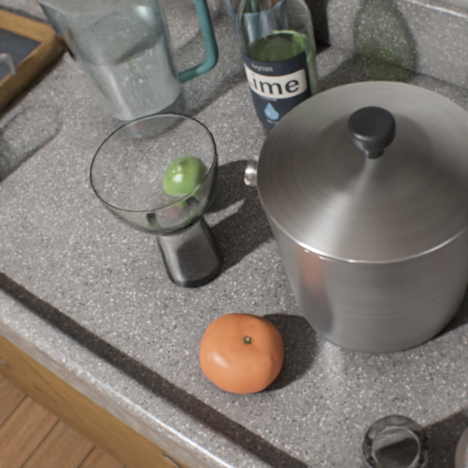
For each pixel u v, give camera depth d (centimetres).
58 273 71.2
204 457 54.6
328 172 50.8
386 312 53.2
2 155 83.2
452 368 58.0
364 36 79.4
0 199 78.9
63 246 73.2
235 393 60.3
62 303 68.9
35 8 100.9
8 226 76.2
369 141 48.0
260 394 59.8
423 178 49.1
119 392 58.9
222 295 66.3
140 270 69.6
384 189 49.0
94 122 83.5
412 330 56.5
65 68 90.8
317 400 58.6
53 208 76.6
